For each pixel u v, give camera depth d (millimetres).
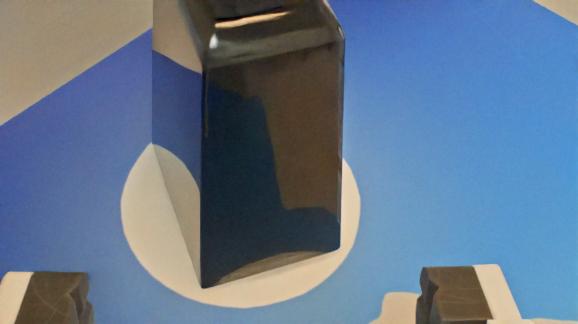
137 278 310
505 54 400
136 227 325
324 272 317
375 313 307
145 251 318
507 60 397
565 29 414
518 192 347
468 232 333
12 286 142
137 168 343
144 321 299
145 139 353
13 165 340
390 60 392
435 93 380
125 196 334
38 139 349
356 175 347
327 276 316
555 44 406
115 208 330
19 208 327
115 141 351
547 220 339
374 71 387
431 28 408
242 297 308
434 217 336
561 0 432
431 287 146
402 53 396
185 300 306
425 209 339
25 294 140
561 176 354
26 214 325
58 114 359
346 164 351
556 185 351
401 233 330
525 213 340
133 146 350
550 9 427
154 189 337
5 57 382
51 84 373
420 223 334
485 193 346
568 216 341
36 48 387
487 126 369
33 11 402
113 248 318
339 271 318
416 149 358
